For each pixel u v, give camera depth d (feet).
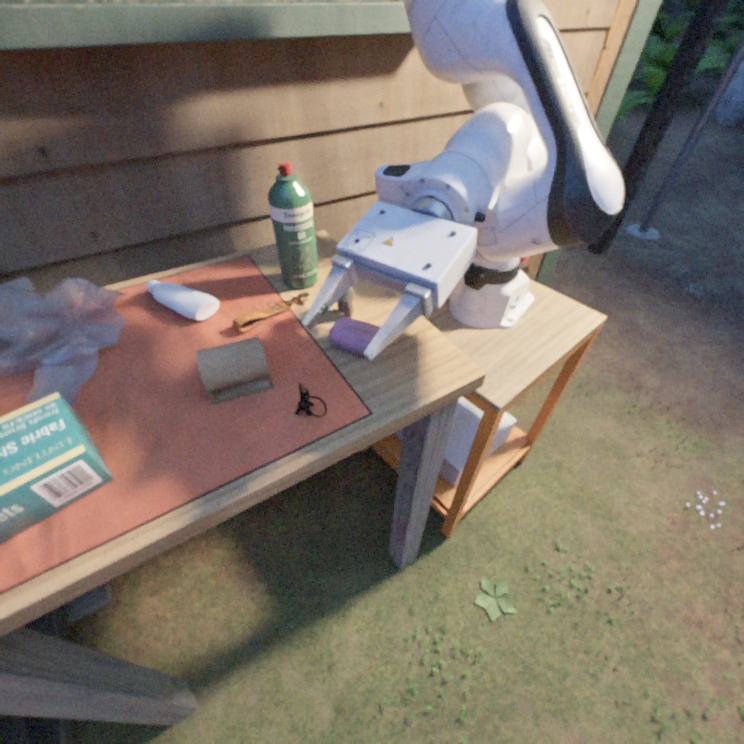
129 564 1.274
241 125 2.321
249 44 2.127
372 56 2.489
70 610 3.312
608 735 2.932
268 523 3.993
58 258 2.243
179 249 2.595
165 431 1.562
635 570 3.754
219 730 2.904
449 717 2.984
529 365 2.601
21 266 2.174
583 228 1.353
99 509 1.333
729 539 3.983
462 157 1.359
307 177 2.742
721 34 16.778
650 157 6.683
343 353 1.905
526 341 2.771
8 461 1.230
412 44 2.577
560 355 2.677
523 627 3.406
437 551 3.837
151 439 1.534
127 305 2.130
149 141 2.134
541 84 1.268
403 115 2.821
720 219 9.332
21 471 1.207
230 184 2.504
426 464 2.336
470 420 3.937
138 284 2.272
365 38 2.410
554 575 3.707
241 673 3.141
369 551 3.823
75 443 1.282
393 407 1.676
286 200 1.895
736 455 4.691
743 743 2.918
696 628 3.429
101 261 2.395
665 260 7.912
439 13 1.350
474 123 1.443
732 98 13.538
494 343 2.749
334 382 1.767
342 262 1.338
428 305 1.245
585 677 3.172
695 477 4.471
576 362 3.281
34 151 1.918
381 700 3.044
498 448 4.105
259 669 3.162
